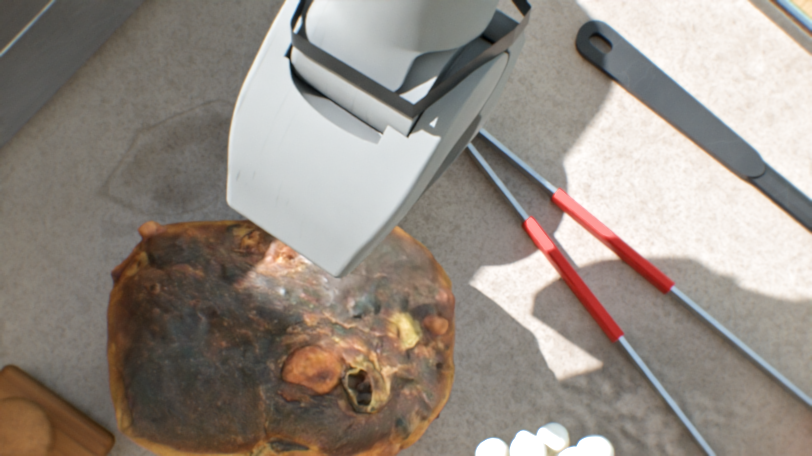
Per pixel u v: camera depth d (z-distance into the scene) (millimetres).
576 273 888
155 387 803
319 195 686
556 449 835
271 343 806
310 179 684
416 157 662
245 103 682
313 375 798
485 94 683
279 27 667
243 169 699
